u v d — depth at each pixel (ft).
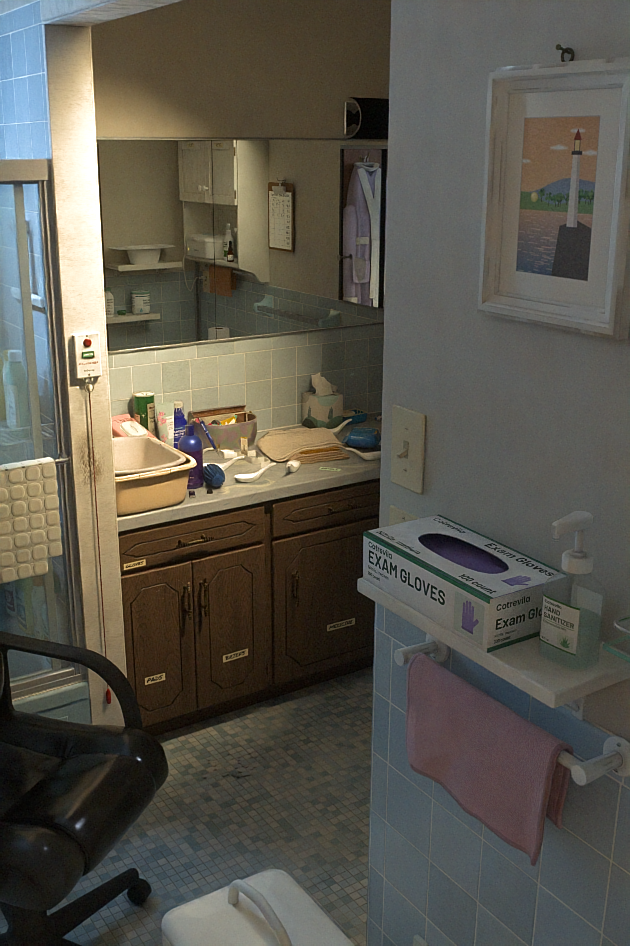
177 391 11.535
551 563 3.968
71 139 7.877
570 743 4.015
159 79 10.497
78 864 6.314
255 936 5.381
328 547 10.862
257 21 10.922
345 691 11.519
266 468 10.479
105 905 8.208
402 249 4.433
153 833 9.095
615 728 3.817
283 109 11.366
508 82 3.684
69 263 8.125
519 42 3.662
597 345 3.593
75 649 7.732
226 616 10.359
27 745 7.454
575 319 3.593
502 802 4.052
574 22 3.437
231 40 10.816
